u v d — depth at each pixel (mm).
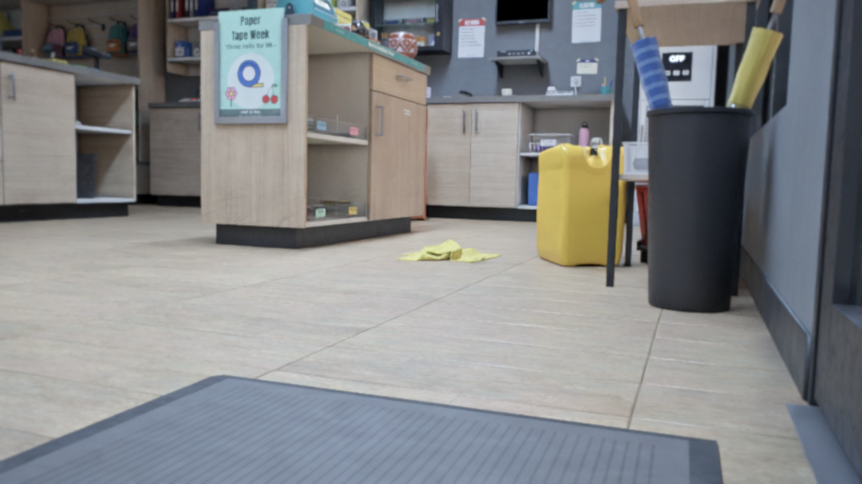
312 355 1153
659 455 747
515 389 992
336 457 720
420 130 3864
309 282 1954
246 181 2845
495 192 5225
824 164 941
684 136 1588
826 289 899
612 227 1987
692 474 700
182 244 2921
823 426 861
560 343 1284
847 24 862
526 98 5077
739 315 1612
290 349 1190
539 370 1096
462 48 5728
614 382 1039
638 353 1222
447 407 893
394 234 3732
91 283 1841
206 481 656
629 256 2520
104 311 1475
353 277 2074
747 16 1829
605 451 754
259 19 2760
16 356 1100
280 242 2857
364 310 1559
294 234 2832
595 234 2462
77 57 6943
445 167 5346
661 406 931
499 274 2222
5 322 1344
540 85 5540
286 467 692
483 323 1448
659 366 1139
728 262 1624
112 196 4766
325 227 3051
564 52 5457
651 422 867
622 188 2463
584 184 2439
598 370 1104
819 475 713
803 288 1056
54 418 830
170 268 2172
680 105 4912
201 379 1002
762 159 1859
